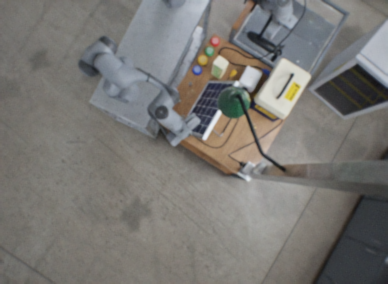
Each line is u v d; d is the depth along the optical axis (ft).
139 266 8.853
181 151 9.294
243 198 9.198
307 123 9.548
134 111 6.772
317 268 9.039
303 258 9.057
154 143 9.291
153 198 9.096
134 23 7.013
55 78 9.411
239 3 9.935
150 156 9.240
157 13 7.063
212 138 6.731
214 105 6.058
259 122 6.814
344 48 9.891
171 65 6.929
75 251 8.834
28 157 9.098
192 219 9.068
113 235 8.927
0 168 9.029
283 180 4.042
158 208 9.067
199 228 9.045
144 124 6.747
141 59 6.919
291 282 8.963
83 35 9.607
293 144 9.452
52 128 9.226
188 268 8.899
